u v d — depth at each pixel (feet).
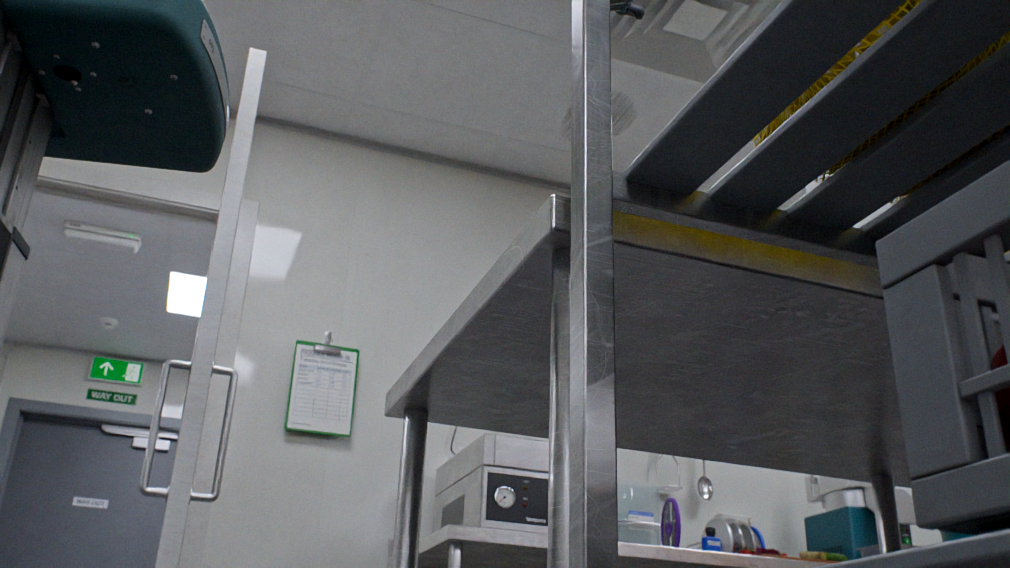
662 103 11.066
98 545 18.716
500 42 10.169
